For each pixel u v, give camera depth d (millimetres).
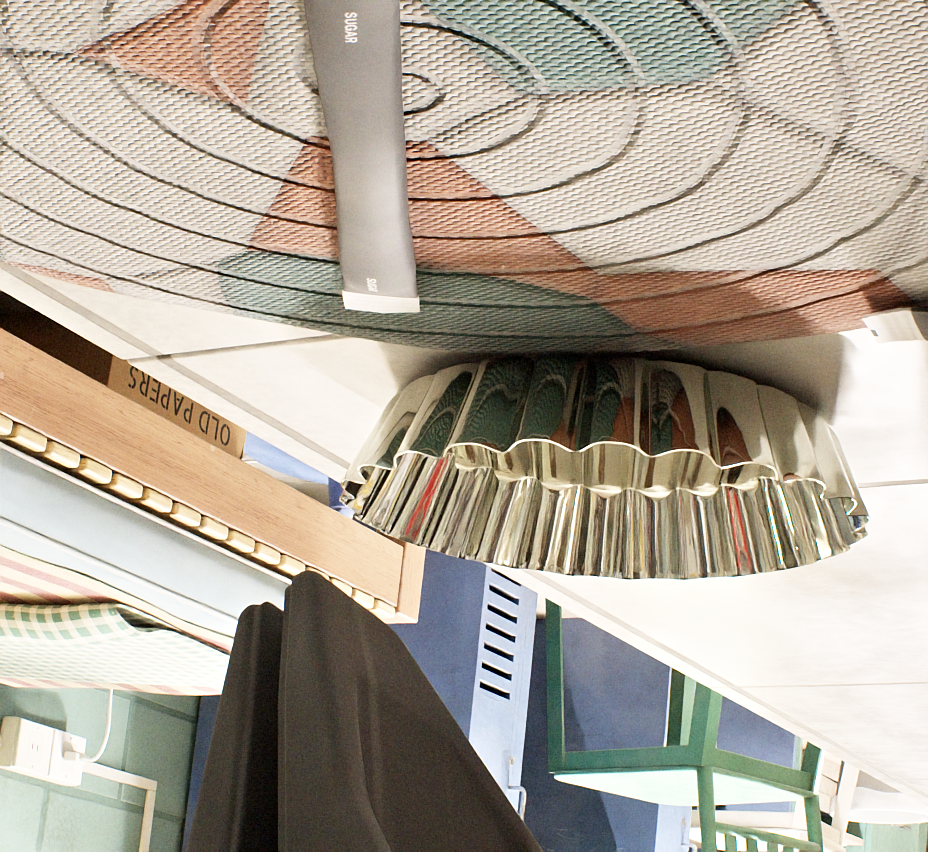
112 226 278
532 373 308
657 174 244
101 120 244
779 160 236
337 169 240
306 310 304
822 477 308
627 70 218
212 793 147
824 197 245
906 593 453
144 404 2545
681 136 233
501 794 158
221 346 332
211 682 2556
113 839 3200
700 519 382
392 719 152
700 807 3188
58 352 2528
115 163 256
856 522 332
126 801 3244
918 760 699
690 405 301
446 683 3190
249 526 2307
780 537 367
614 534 388
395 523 369
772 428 311
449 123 236
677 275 275
